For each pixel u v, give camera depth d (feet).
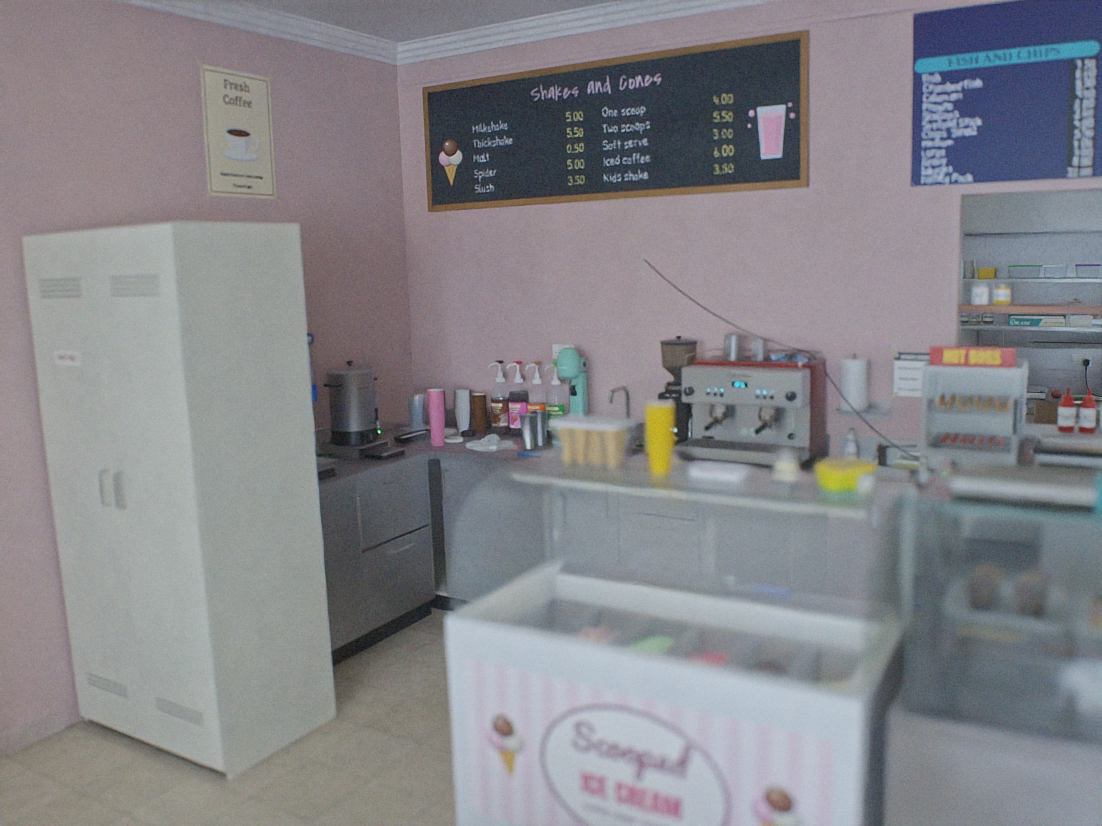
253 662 11.372
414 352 18.403
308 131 15.744
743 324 14.857
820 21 13.476
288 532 11.765
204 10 13.639
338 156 16.393
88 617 12.091
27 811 10.471
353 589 14.350
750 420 13.932
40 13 11.622
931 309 13.361
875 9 13.062
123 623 11.683
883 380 13.867
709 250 14.957
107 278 10.756
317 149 15.950
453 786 10.884
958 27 12.563
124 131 12.781
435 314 17.992
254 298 11.081
